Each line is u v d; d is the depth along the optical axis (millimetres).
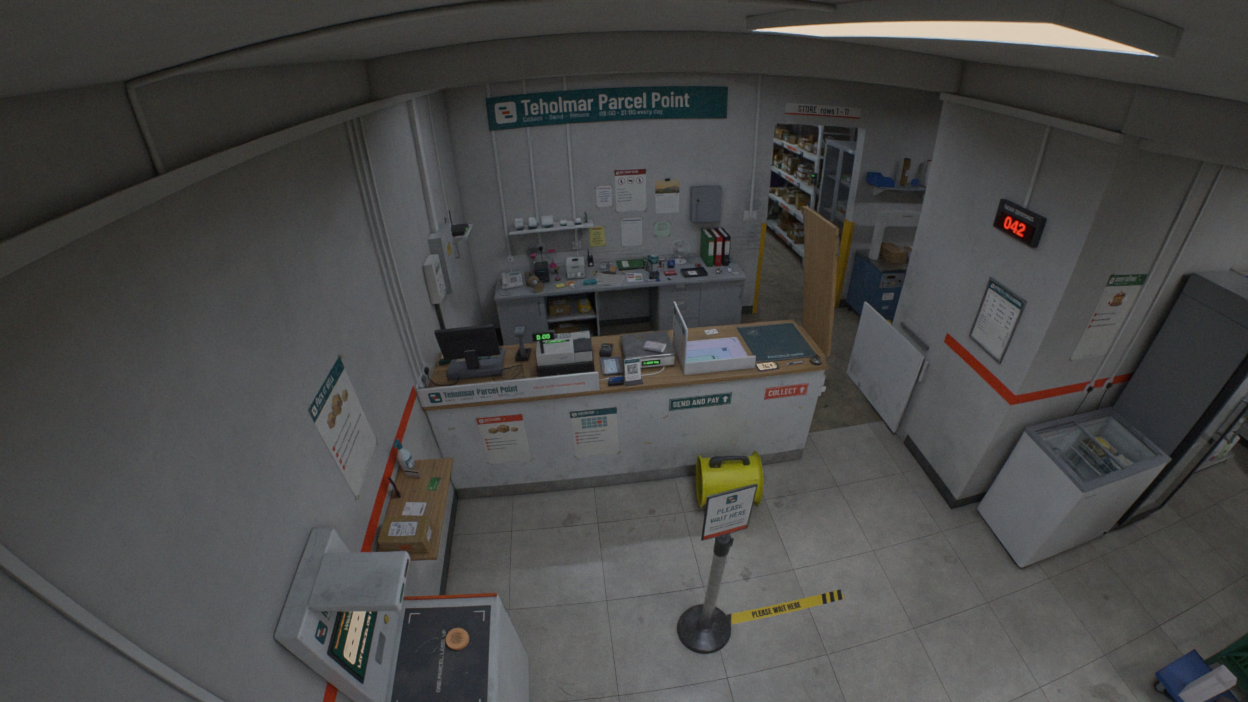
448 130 3930
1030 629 2295
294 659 1211
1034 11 454
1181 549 2506
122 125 758
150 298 867
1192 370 2126
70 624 570
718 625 2556
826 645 2432
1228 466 3052
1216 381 1980
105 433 720
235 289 1195
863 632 2468
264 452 1277
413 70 2186
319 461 1605
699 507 3333
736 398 3194
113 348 757
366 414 2073
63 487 611
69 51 399
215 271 1105
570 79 3859
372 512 1990
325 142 1753
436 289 3214
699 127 4247
